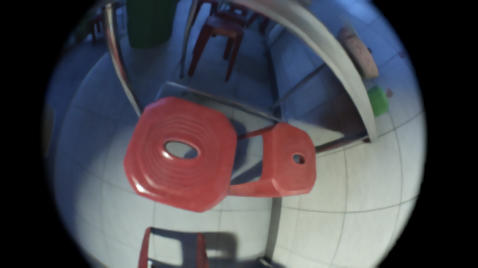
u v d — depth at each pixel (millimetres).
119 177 457
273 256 531
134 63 682
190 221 552
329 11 367
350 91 120
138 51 724
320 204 442
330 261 199
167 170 232
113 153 477
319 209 435
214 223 598
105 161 435
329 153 490
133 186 187
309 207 497
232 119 879
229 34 575
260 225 694
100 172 395
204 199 241
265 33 1691
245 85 1056
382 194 150
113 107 538
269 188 353
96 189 341
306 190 368
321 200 447
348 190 327
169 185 223
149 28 570
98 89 485
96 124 446
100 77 502
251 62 1245
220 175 275
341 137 437
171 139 257
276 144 372
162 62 795
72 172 234
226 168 285
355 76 93
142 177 202
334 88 496
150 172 214
